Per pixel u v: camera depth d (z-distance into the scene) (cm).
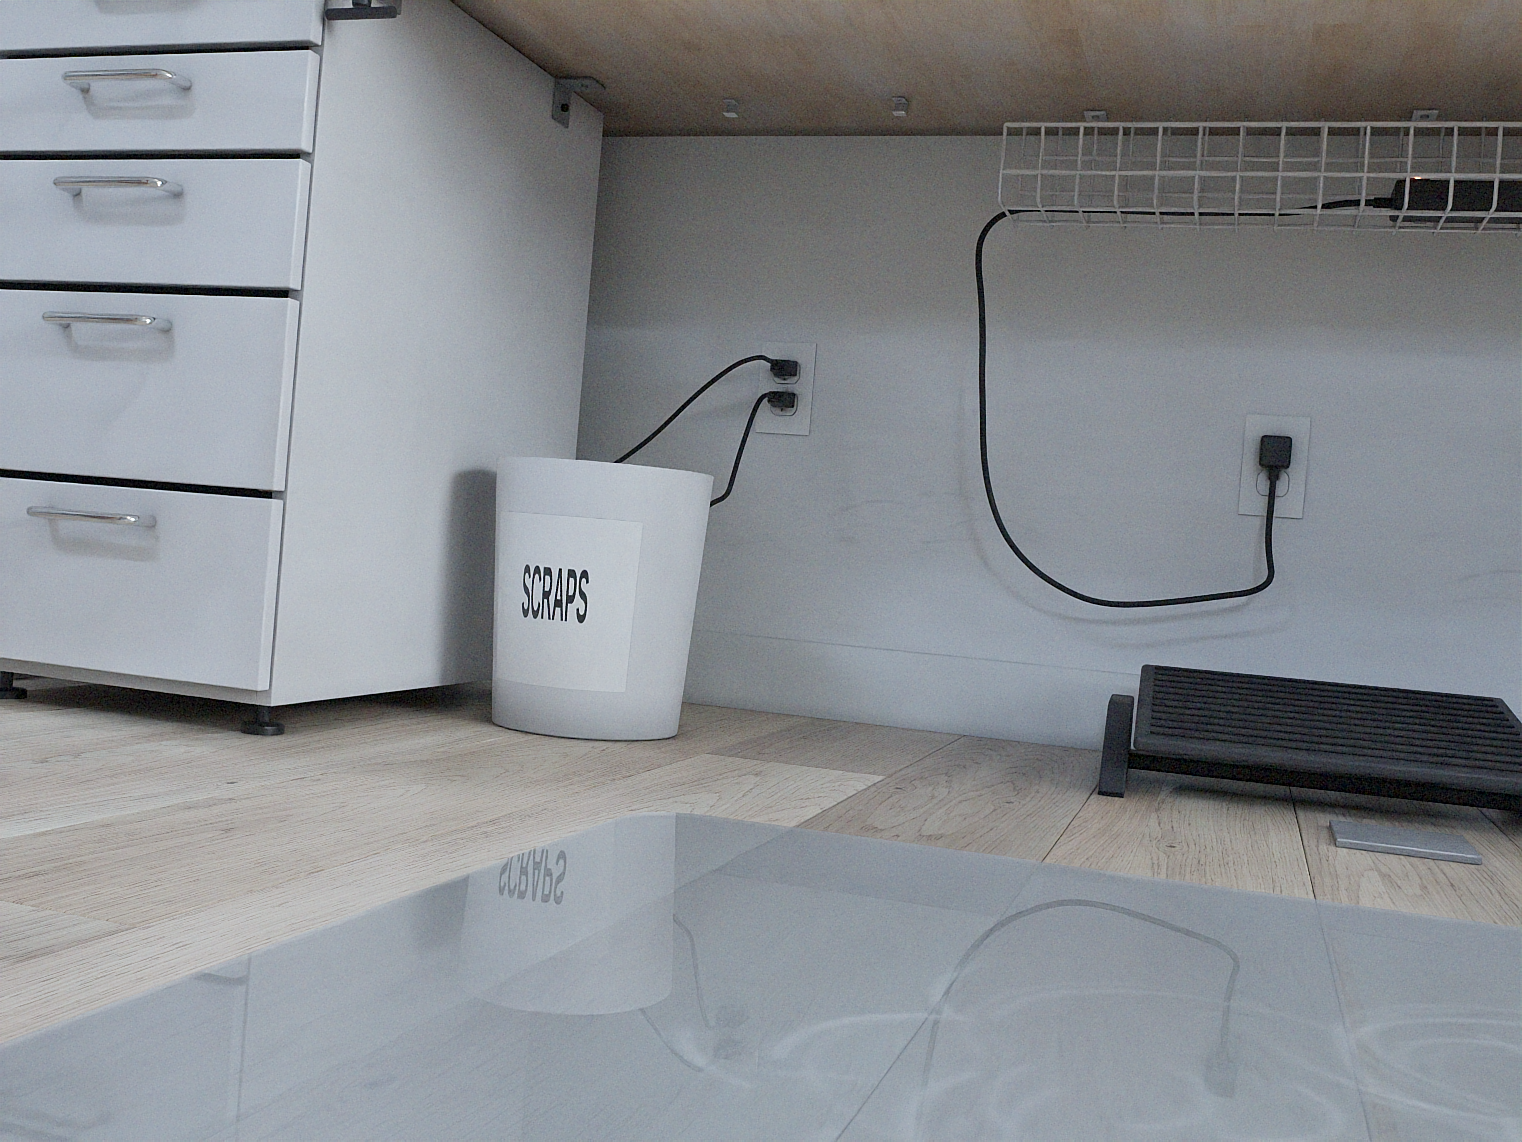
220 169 131.8
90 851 85.5
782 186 189.8
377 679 147.4
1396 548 167.6
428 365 151.6
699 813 114.1
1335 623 169.4
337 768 120.5
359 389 140.3
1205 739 138.9
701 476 153.8
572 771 129.0
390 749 132.6
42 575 136.9
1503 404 164.6
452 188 153.2
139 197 134.3
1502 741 141.8
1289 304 171.4
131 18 134.9
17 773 106.8
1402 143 161.1
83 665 135.4
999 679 179.9
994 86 162.8
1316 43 141.7
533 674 149.9
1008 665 179.9
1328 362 170.1
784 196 189.7
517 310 168.7
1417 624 166.9
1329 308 170.1
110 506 134.7
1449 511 166.1
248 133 131.0
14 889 76.0
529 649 150.0
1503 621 164.2
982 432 170.2
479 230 159.1
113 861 83.7
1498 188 149.9
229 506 130.9
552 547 148.5
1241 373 172.9
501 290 164.7
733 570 191.0
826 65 160.5
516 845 97.1
